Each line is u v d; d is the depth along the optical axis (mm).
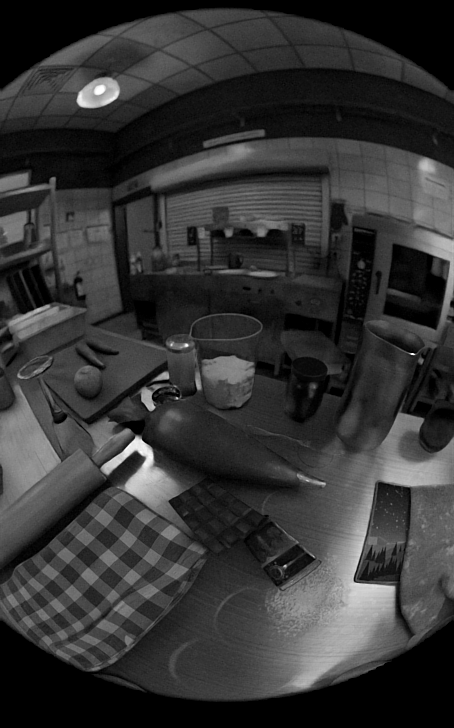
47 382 459
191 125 1581
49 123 956
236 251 2335
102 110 1288
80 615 60
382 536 165
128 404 386
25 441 282
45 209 1932
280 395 454
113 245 3289
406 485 222
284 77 866
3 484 184
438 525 131
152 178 2148
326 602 106
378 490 231
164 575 135
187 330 2314
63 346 688
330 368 1151
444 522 129
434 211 1064
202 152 1899
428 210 1103
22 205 728
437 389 1300
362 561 143
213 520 202
